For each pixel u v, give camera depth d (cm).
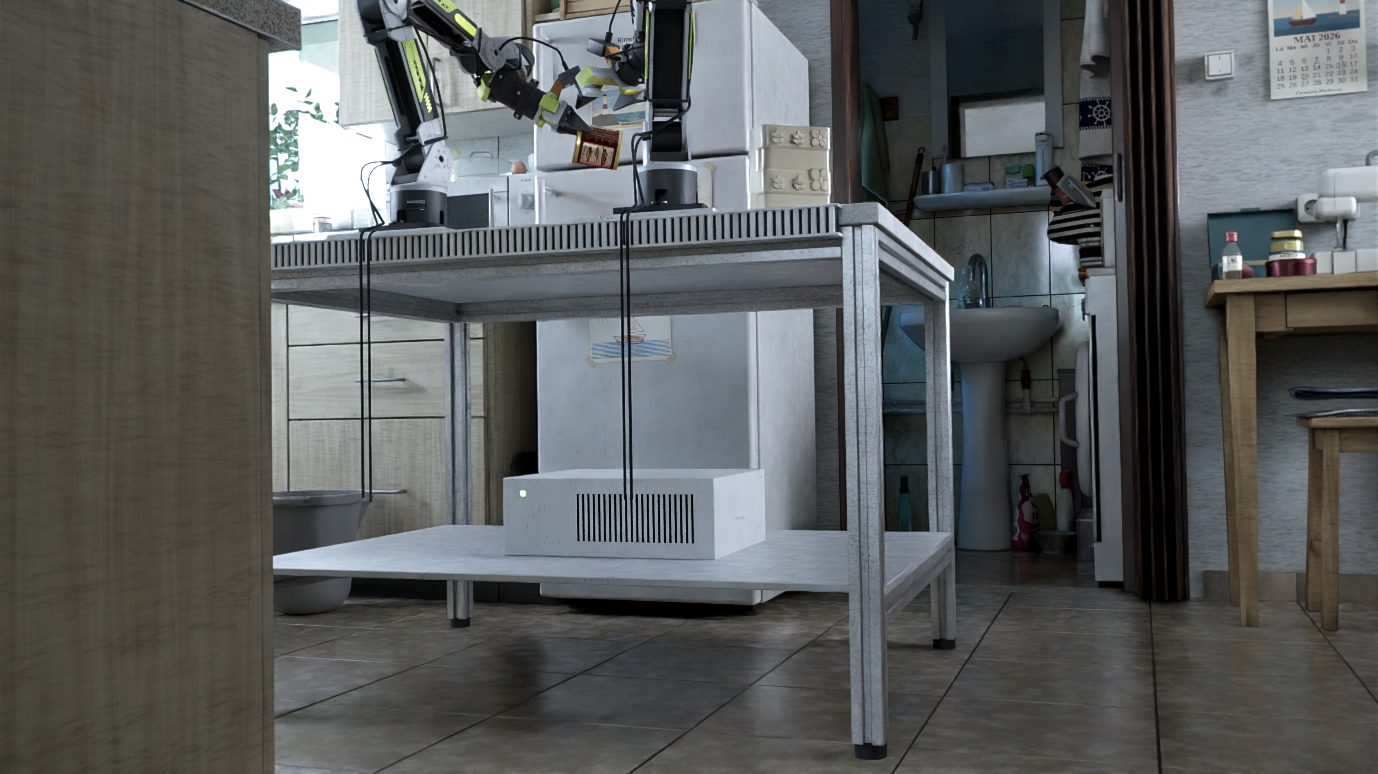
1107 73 366.8
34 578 85.9
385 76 208.8
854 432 175.3
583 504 219.3
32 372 86.2
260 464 108.8
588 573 196.8
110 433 92.6
